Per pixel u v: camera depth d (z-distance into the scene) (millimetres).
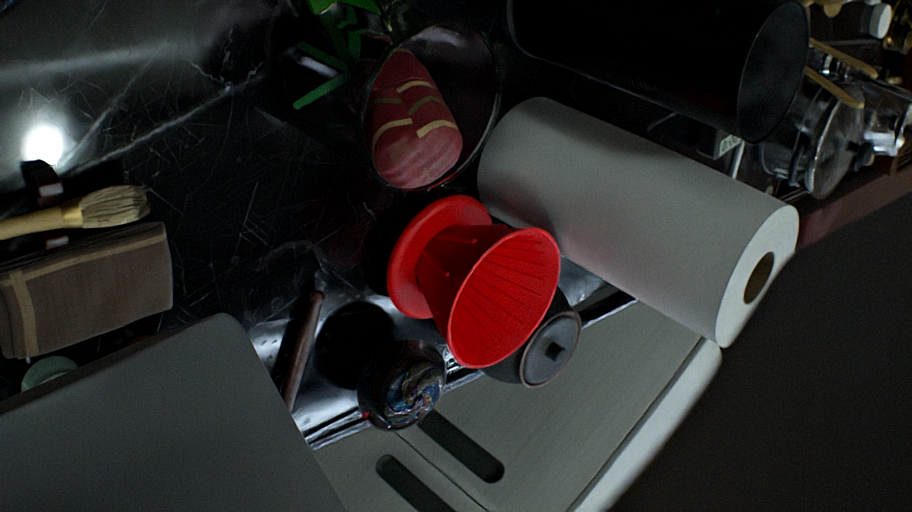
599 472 1027
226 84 456
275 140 498
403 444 1166
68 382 70
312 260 565
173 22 414
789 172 910
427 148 422
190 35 425
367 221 585
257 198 509
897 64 1296
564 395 1106
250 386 93
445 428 1168
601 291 869
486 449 1110
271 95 481
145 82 419
